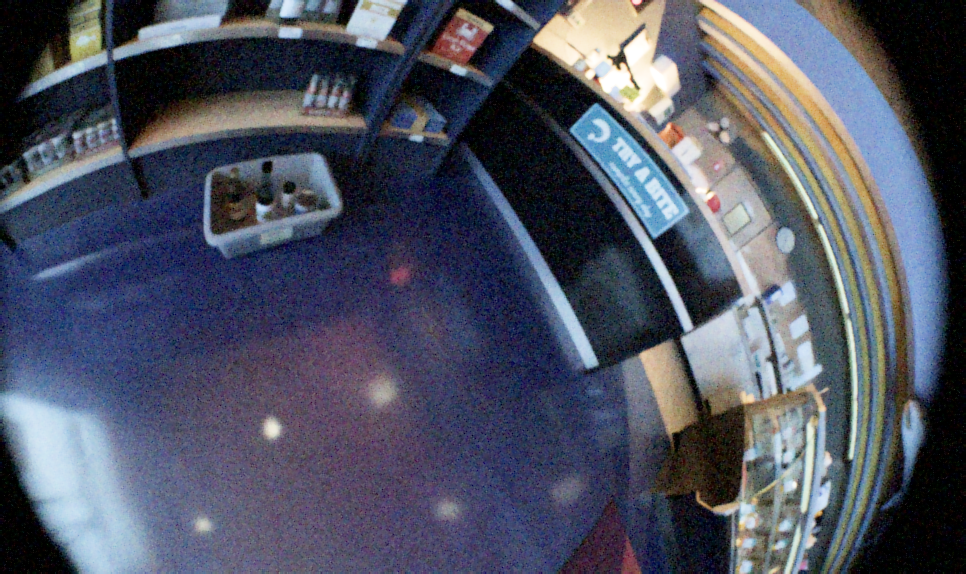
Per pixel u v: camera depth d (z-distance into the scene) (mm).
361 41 508
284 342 605
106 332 211
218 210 575
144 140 275
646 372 1632
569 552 641
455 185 1389
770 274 1626
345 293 782
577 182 1068
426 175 1301
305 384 588
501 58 808
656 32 906
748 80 729
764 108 758
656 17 765
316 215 679
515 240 1424
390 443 631
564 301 1294
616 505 881
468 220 1289
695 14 626
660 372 1803
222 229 597
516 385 958
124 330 268
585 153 1000
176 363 372
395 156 1104
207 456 323
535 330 1161
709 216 647
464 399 822
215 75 440
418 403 737
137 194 355
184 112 400
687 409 1930
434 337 880
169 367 352
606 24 884
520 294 1224
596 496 859
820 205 630
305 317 674
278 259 696
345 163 992
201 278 509
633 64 1251
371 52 786
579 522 746
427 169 1288
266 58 540
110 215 270
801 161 697
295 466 459
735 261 591
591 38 1001
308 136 766
